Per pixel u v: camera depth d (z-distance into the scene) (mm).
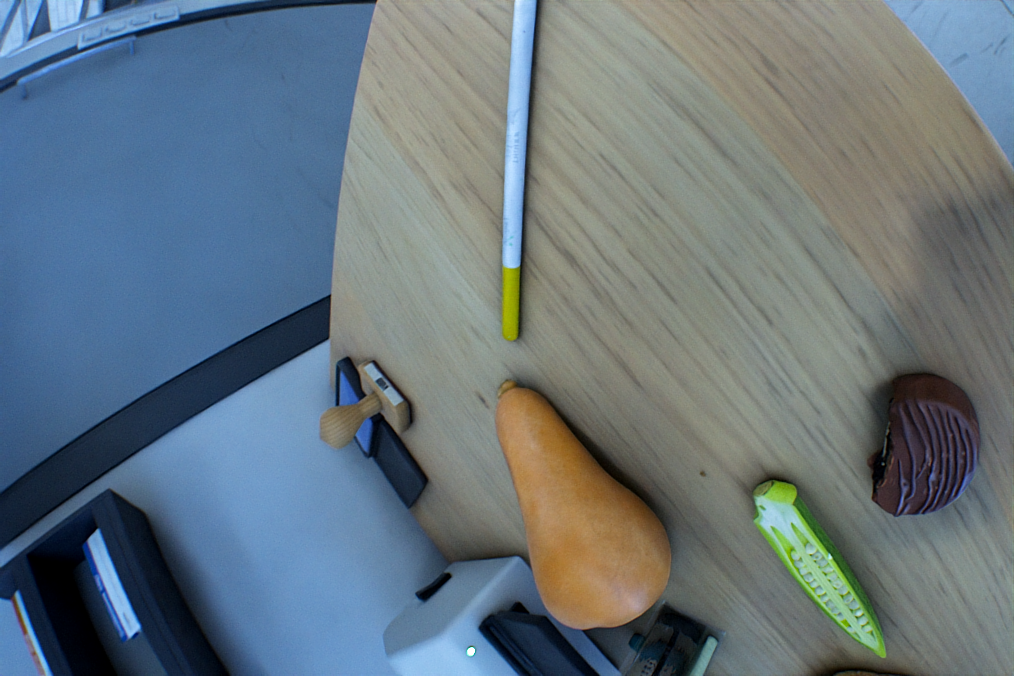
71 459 229
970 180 84
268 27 768
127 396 318
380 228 267
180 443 344
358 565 405
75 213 334
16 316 217
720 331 148
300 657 310
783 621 177
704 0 111
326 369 508
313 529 398
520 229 184
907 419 103
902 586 131
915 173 93
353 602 379
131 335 350
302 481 419
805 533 139
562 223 174
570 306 187
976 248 88
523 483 185
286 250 554
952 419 94
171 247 436
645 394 179
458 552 416
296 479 416
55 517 185
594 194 160
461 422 288
